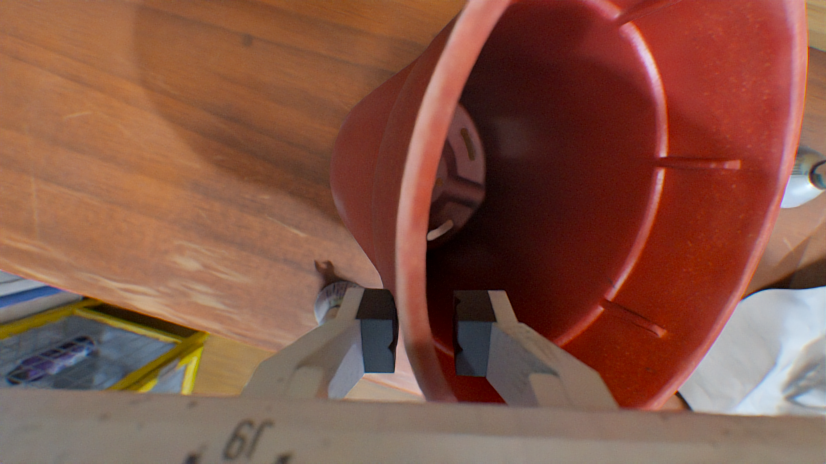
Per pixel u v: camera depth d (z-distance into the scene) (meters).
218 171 0.279
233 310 0.292
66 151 0.278
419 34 0.266
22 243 0.286
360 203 0.126
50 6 0.265
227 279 0.289
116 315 1.123
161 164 0.279
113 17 0.266
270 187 0.280
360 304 0.088
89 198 0.282
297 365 0.067
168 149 0.277
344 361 0.080
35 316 0.932
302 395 0.060
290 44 0.268
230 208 0.282
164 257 0.287
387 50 0.268
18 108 0.274
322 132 0.275
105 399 0.051
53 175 0.280
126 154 0.278
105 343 0.929
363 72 0.270
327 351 0.074
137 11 0.266
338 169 0.172
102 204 0.282
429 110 0.057
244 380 1.146
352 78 0.270
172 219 0.284
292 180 0.280
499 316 0.083
